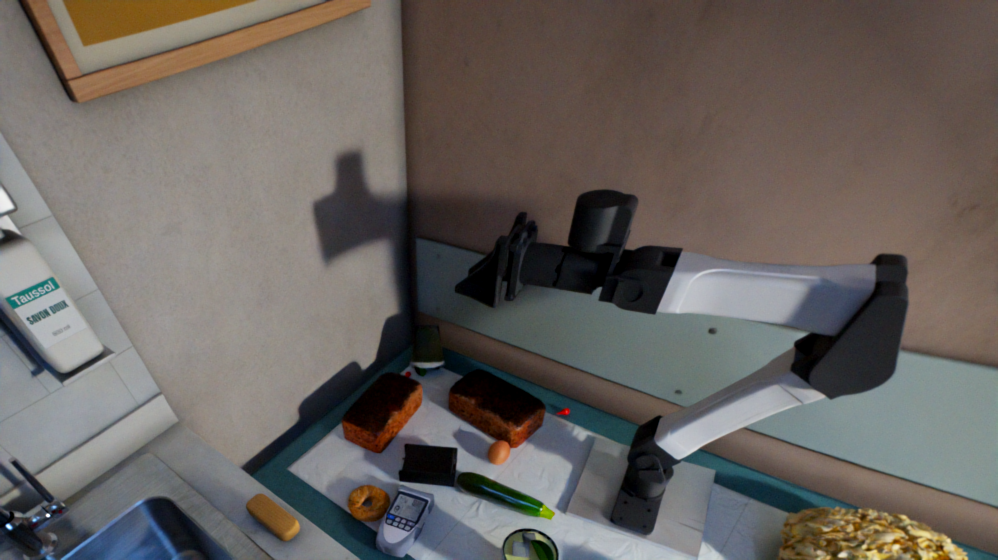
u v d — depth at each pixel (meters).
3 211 0.503
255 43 0.673
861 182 0.616
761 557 0.780
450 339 1.272
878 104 0.575
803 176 0.642
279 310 0.956
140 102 0.622
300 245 0.916
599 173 0.786
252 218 0.814
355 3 0.755
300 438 1.100
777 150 0.642
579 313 0.954
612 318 0.914
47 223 0.602
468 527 0.887
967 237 0.595
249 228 0.818
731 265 0.562
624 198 0.570
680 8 0.625
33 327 0.577
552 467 0.952
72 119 0.581
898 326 0.498
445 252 1.084
